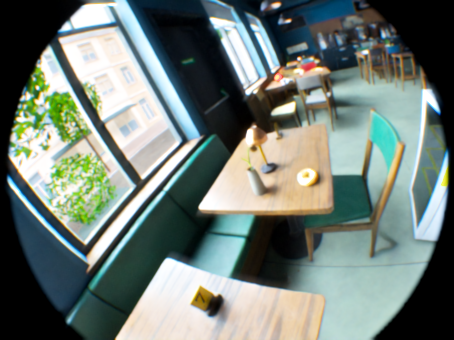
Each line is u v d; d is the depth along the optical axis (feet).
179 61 5.105
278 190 2.360
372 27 12.174
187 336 1.179
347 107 8.473
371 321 1.782
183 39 5.292
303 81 6.512
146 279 2.465
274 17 17.134
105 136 2.976
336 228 2.574
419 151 2.462
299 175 2.269
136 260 2.454
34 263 1.316
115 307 1.923
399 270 2.136
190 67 5.551
